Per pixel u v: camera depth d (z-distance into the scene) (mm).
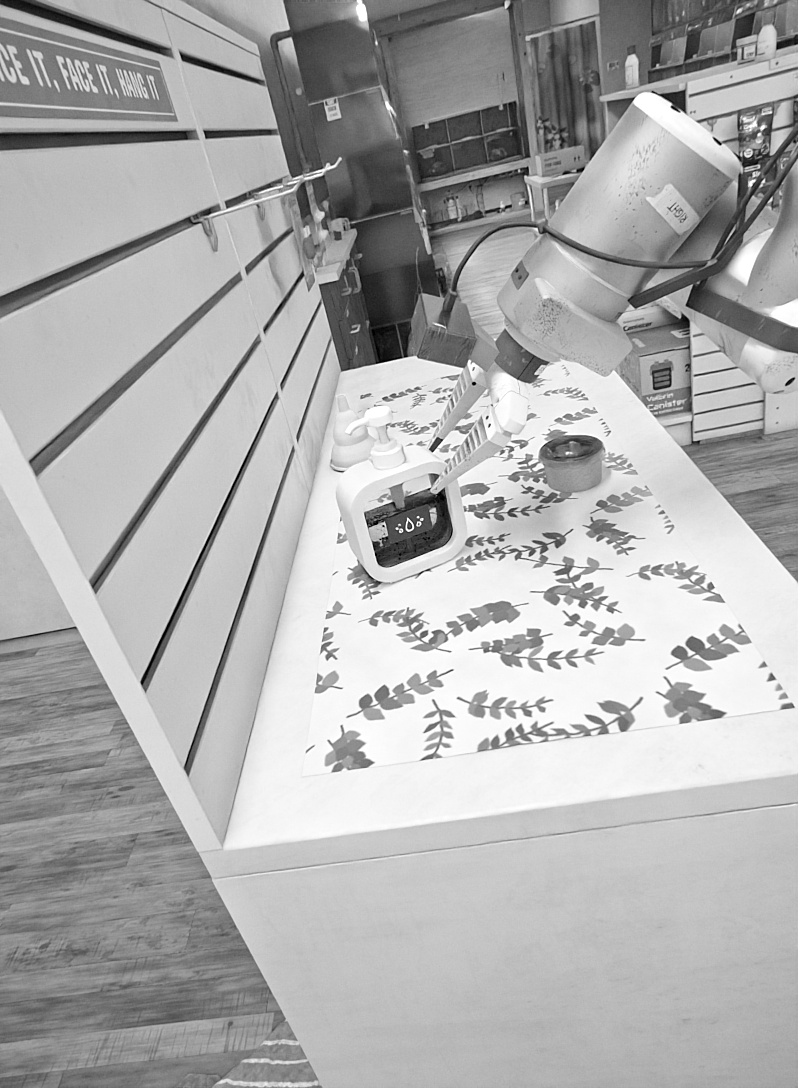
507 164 9016
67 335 434
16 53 435
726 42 5925
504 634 653
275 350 965
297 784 554
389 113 4738
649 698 550
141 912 1543
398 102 8704
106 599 423
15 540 2467
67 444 418
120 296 517
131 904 1565
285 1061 1217
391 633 692
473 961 579
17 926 1583
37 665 2489
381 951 575
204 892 1551
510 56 8918
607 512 796
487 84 9066
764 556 669
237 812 543
